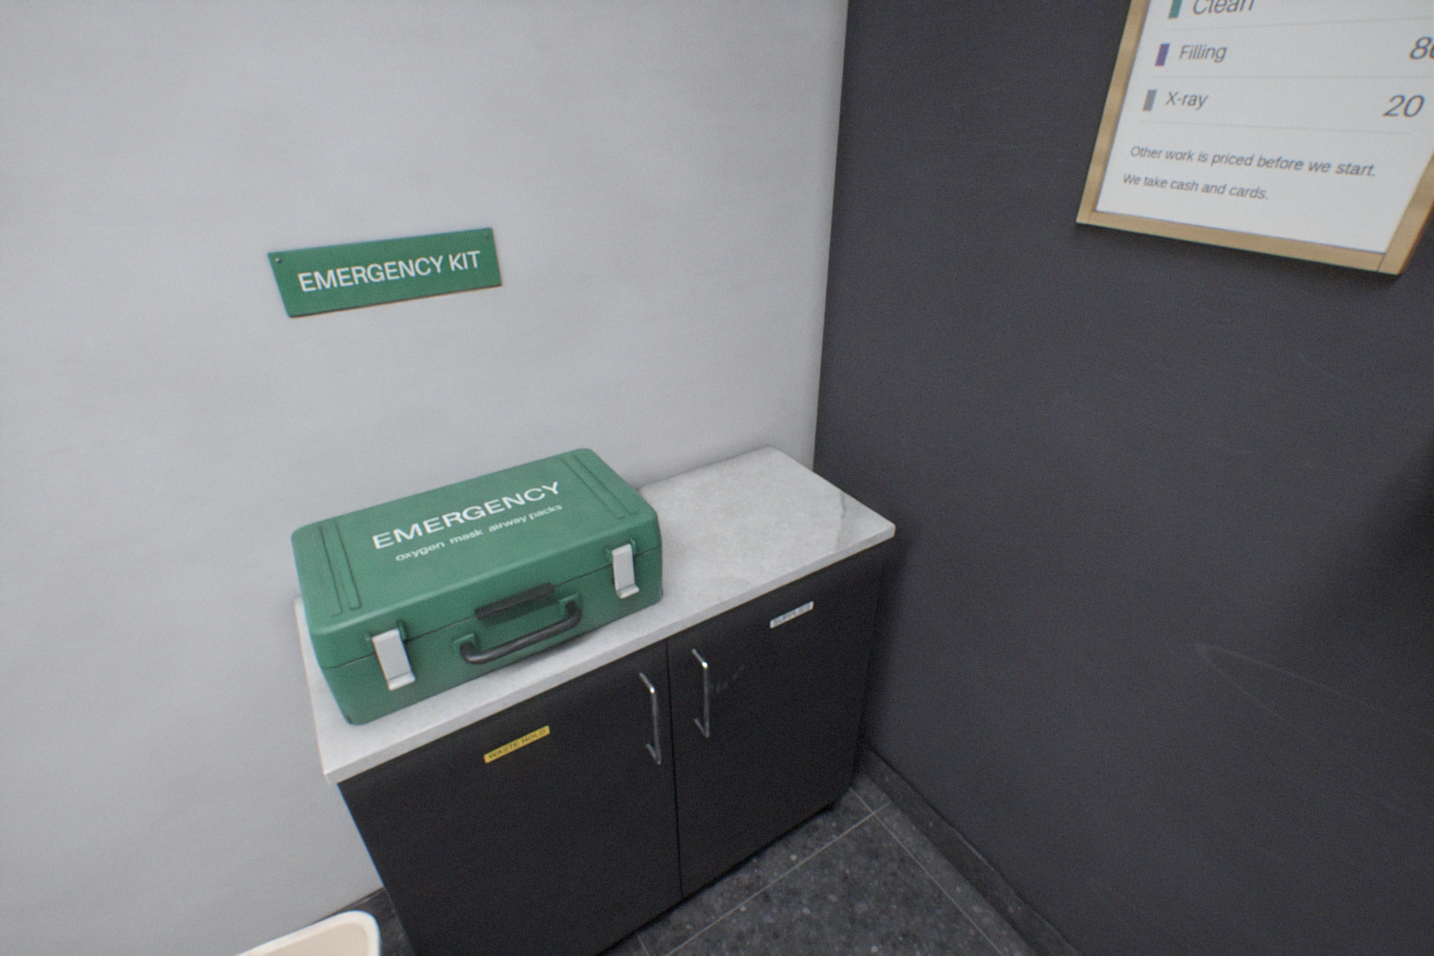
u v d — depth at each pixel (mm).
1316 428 756
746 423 1404
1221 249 784
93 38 693
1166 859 1076
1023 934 1400
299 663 1101
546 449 1178
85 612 907
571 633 958
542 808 1035
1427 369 669
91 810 1023
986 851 1441
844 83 1177
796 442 1509
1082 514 1028
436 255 947
